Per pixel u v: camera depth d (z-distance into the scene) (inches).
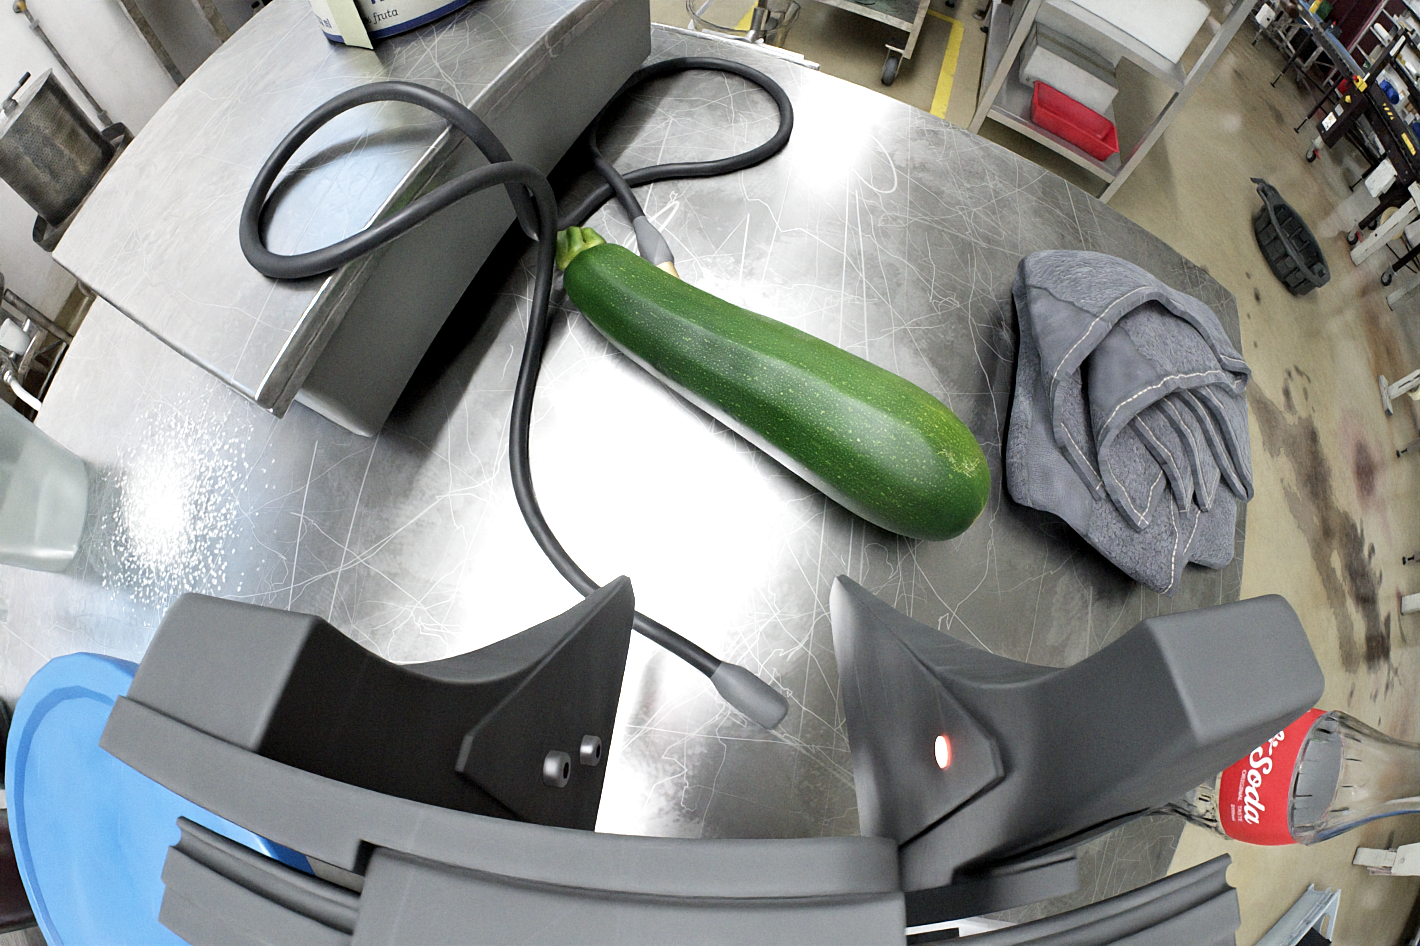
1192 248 55.32
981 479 7.02
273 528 8.64
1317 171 70.12
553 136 9.69
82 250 6.35
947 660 3.03
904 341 9.81
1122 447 7.76
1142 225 55.66
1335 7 79.31
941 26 66.59
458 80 6.93
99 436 9.12
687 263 10.22
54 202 31.34
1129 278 7.70
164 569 8.30
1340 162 75.89
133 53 40.09
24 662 7.27
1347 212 67.03
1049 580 8.53
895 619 3.95
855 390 7.34
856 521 8.84
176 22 43.74
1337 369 51.32
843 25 64.78
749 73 11.74
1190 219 57.13
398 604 8.34
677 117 11.47
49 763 3.02
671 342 8.17
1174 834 6.92
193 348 5.60
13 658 7.24
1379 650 37.65
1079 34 50.56
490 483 8.95
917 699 3.05
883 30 64.93
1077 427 7.97
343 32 7.15
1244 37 92.55
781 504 8.91
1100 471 7.53
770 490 8.97
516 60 7.07
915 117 11.76
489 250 9.57
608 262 8.54
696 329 8.05
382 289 7.32
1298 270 50.50
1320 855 29.66
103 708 3.34
